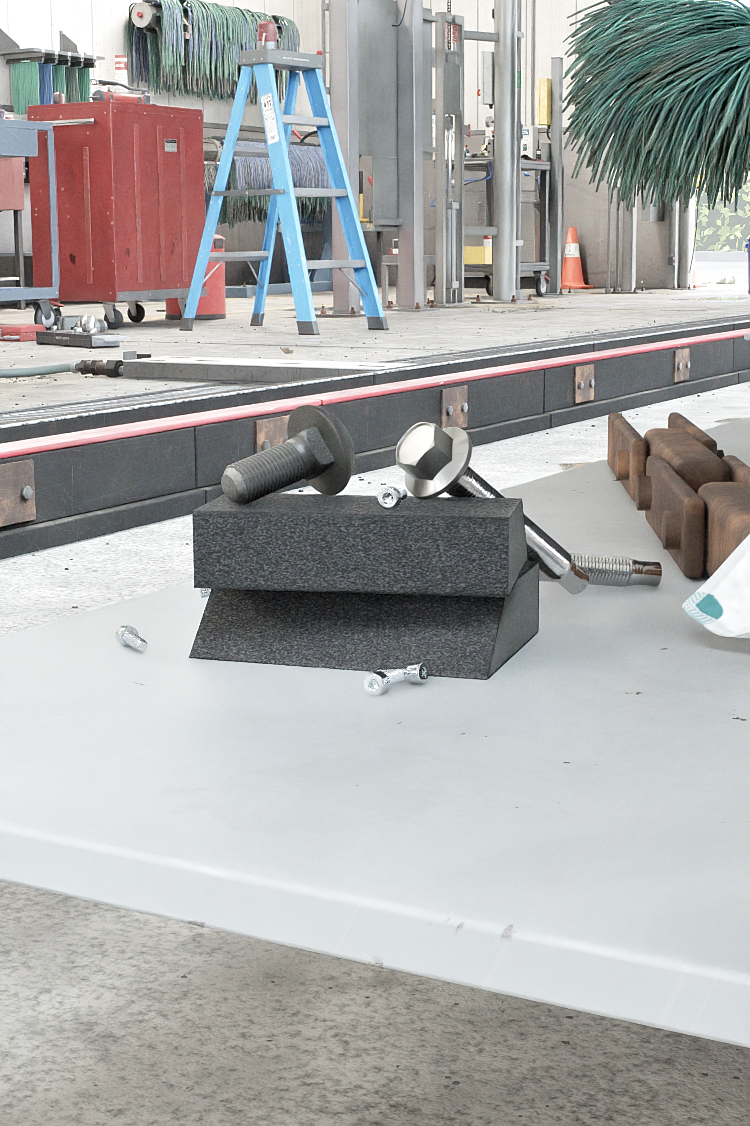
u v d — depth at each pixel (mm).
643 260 13091
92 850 395
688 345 4287
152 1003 893
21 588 1964
